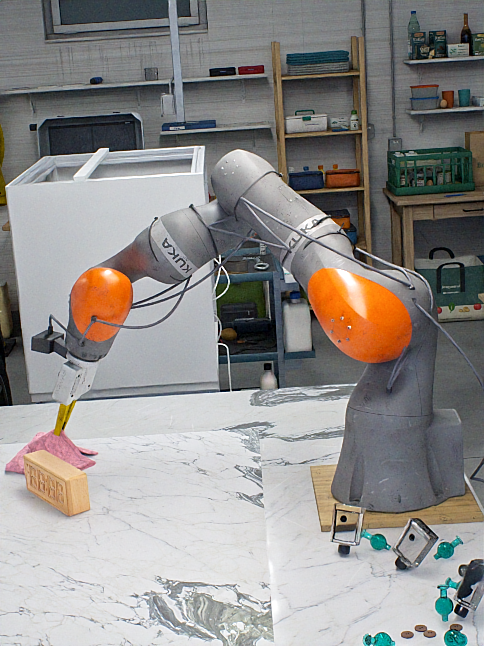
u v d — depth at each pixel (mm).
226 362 4684
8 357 6877
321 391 3024
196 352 3688
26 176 3825
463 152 6915
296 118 6986
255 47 7155
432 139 7323
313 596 1949
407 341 2177
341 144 7315
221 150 7304
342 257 2231
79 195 3557
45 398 3720
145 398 3063
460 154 6916
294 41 7153
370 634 1817
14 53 7125
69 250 3598
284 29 7133
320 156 7330
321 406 2906
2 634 1890
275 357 4684
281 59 7177
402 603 1907
